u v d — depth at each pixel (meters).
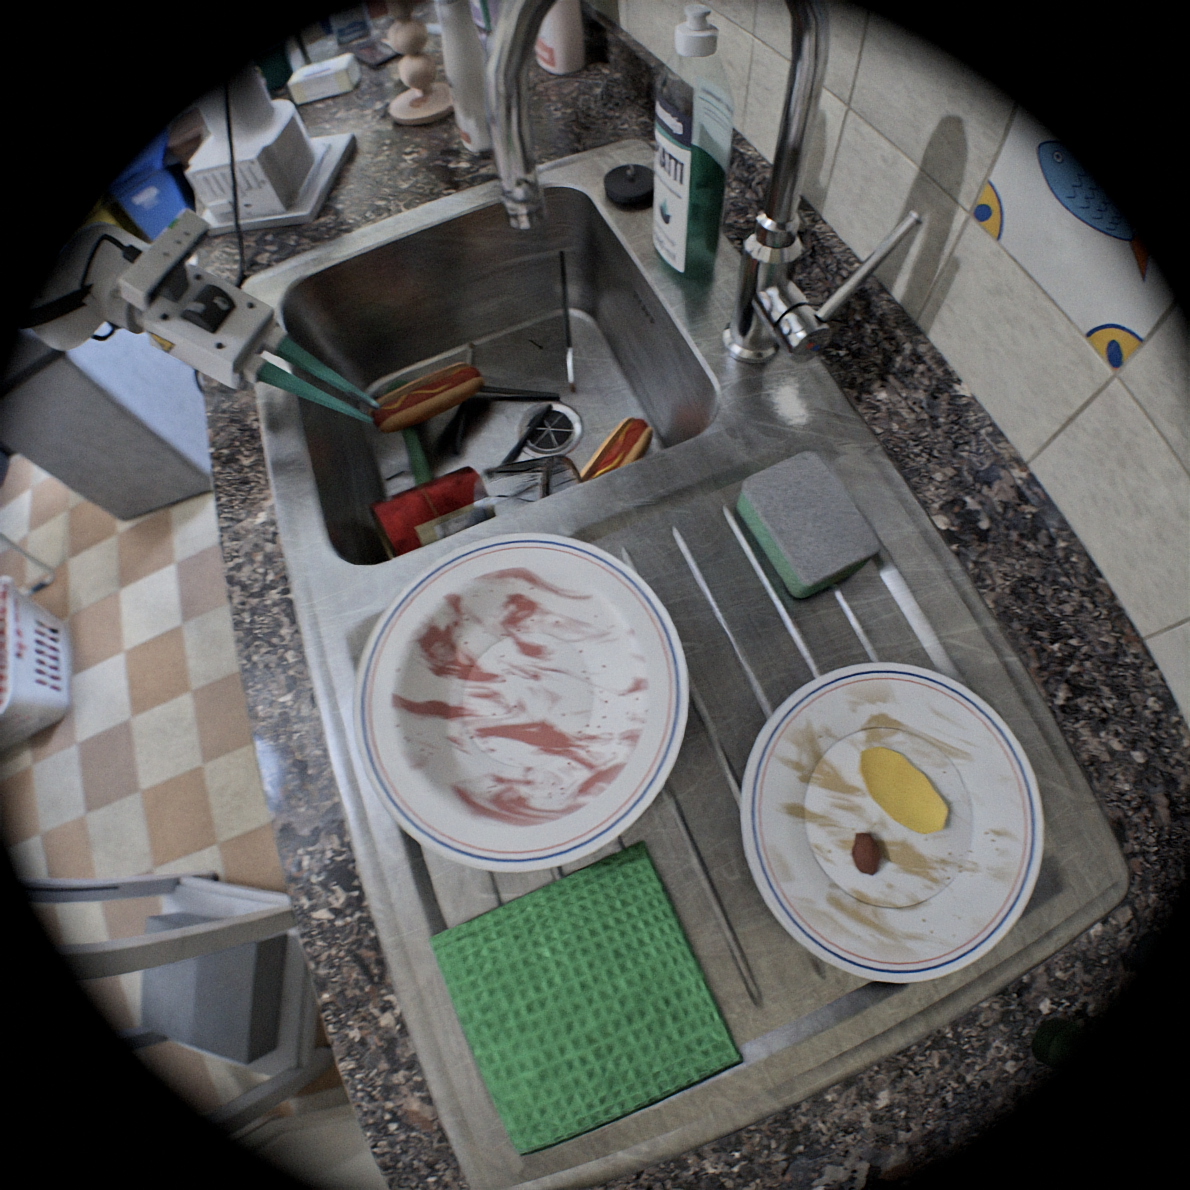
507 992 0.337
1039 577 0.400
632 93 0.656
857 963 0.318
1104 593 0.355
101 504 1.454
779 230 0.378
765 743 0.365
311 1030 0.998
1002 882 0.328
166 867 1.232
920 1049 0.316
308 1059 0.976
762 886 0.336
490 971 0.342
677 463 0.462
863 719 0.375
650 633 0.369
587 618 0.398
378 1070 0.332
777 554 0.413
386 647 0.376
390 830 0.381
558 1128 0.309
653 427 0.676
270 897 1.076
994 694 0.385
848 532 0.399
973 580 0.416
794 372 0.485
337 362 0.667
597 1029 0.326
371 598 0.439
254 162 0.538
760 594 0.427
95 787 1.306
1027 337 0.347
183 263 0.403
